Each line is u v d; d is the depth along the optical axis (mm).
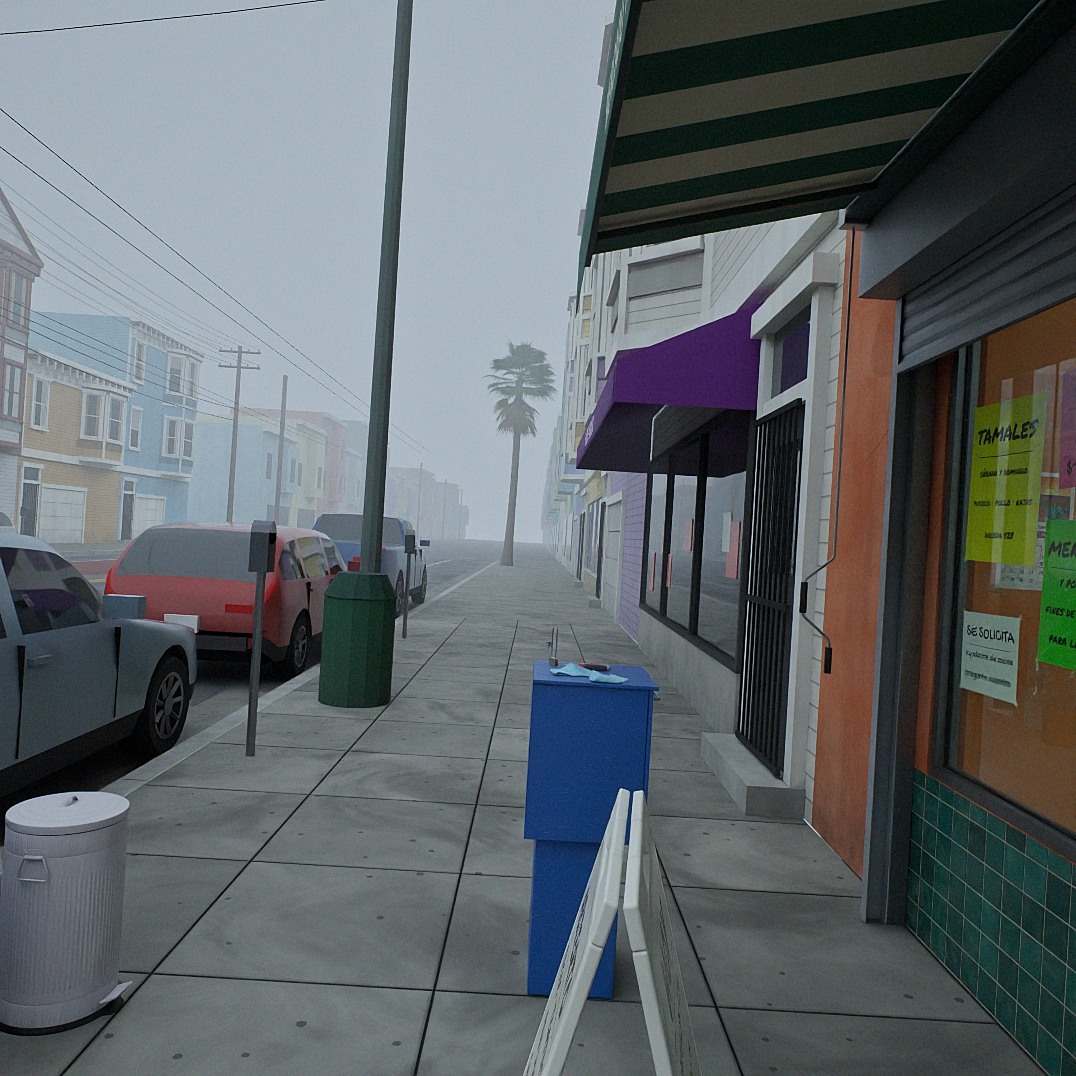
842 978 2880
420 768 5107
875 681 3367
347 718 6314
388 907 3208
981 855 2814
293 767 4966
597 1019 2543
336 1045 2338
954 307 2928
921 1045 2510
